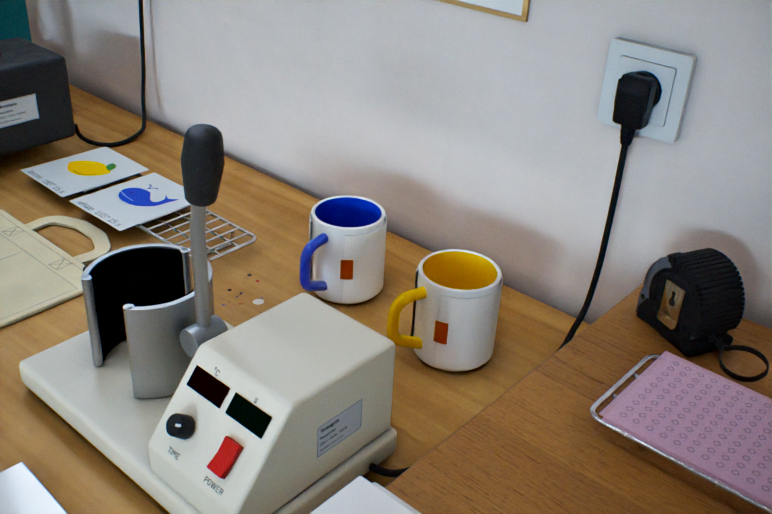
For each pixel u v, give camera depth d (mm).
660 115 799
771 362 745
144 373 723
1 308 899
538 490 600
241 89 1229
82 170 1165
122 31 1388
